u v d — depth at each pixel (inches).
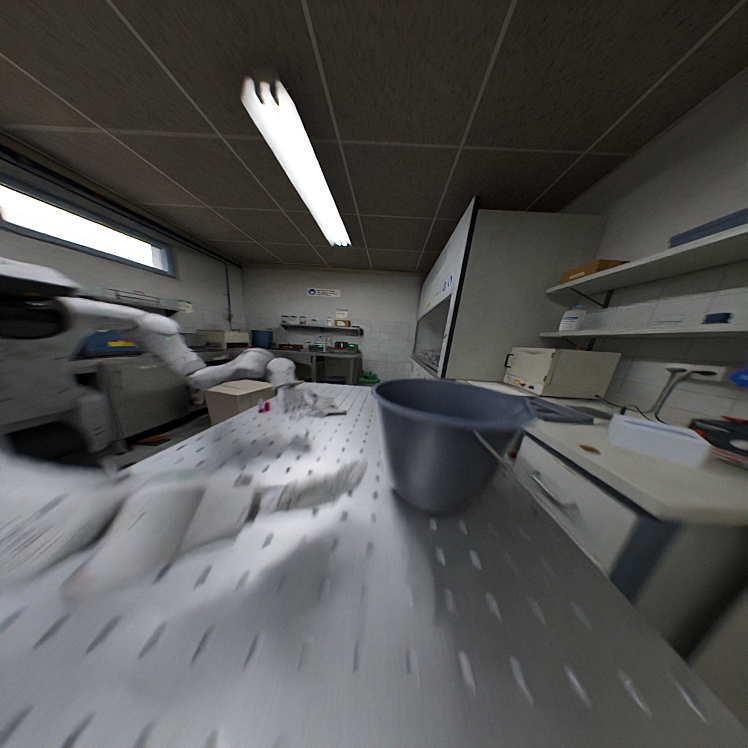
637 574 13.54
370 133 37.36
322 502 10.63
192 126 38.20
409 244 79.00
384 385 18.49
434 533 12.53
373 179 48.06
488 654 7.74
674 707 6.83
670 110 30.97
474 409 19.47
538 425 23.22
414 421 11.52
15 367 15.63
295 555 10.77
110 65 29.92
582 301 45.45
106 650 7.25
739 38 23.67
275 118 34.21
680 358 29.16
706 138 29.21
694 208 29.57
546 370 36.37
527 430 24.04
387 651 7.65
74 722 5.92
